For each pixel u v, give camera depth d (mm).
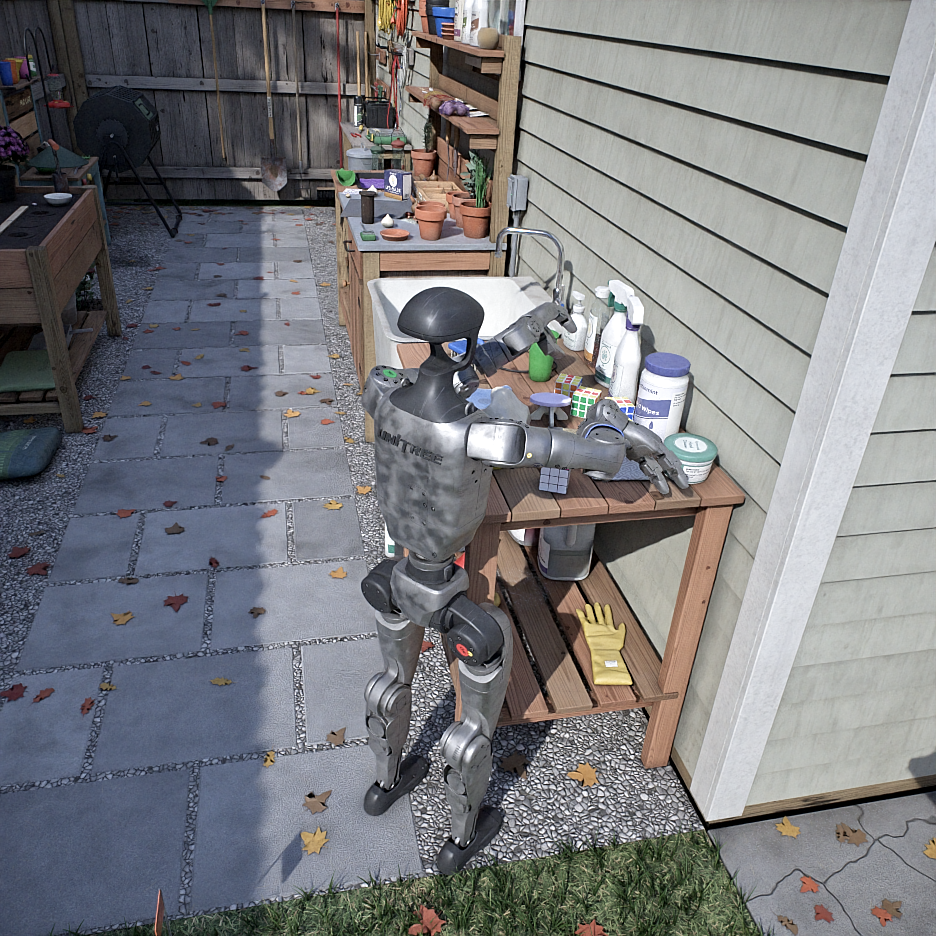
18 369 3658
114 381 4034
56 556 2795
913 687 1900
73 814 1935
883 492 1560
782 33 1499
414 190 3981
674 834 1973
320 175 7435
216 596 2652
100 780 2023
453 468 1346
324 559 2856
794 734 1876
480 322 1324
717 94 1728
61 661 2364
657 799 2057
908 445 1511
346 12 6817
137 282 5374
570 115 2603
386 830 1940
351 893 1803
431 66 4257
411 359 2237
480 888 1828
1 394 3507
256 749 2127
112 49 6644
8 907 1734
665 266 2025
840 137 1359
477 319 1315
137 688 2290
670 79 1927
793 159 1496
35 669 2336
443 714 2266
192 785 2024
